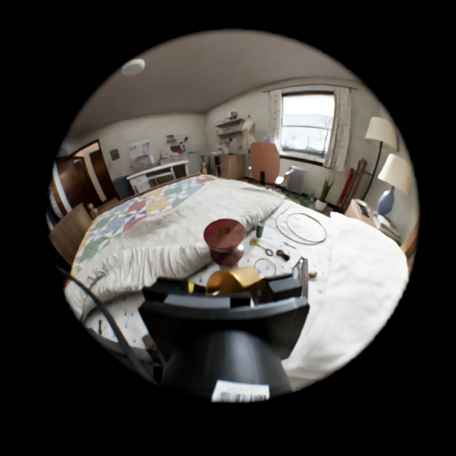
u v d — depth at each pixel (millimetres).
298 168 1717
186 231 422
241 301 54
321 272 255
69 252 372
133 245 348
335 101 707
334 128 989
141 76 489
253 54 504
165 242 370
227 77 1100
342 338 58
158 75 645
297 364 60
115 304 161
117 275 189
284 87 1069
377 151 604
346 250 201
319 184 1667
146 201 742
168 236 398
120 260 220
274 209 520
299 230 420
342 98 575
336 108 770
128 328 121
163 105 1718
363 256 157
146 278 213
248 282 144
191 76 931
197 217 501
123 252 237
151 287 55
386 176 264
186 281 80
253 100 1691
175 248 291
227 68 842
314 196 1841
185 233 412
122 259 225
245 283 135
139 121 1817
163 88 1042
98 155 1883
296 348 112
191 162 3131
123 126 1572
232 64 745
